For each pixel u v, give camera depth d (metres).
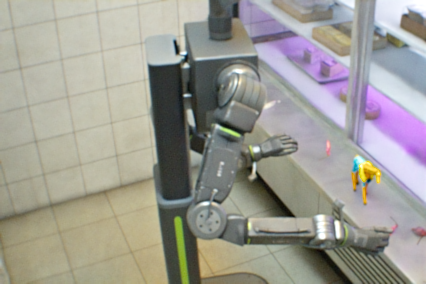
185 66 1.523
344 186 2.029
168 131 1.560
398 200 1.975
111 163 3.082
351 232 1.523
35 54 2.581
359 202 1.957
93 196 3.094
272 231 1.433
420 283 1.651
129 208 3.028
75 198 3.066
